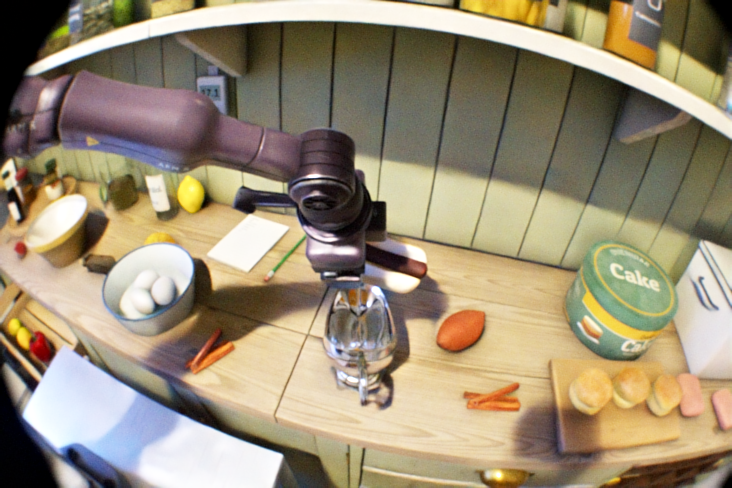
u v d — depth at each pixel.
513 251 0.747
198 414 0.623
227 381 0.477
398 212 0.743
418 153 0.656
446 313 0.625
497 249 0.752
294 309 0.599
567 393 0.489
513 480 0.487
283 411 0.456
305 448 0.599
